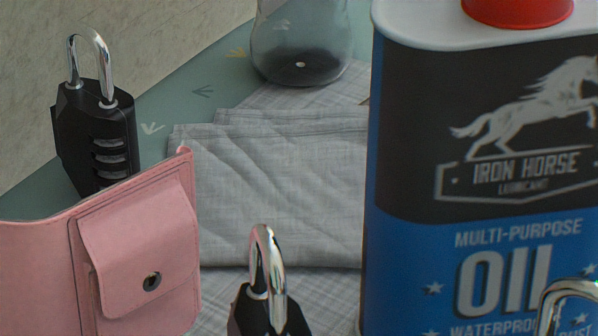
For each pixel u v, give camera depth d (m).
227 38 0.769
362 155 0.644
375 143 0.474
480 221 0.477
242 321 0.470
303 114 0.681
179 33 0.792
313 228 0.597
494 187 0.468
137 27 0.754
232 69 0.737
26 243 0.486
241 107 0.699
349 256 0.575
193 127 0.683
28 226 0.481
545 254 0.490
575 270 0.496
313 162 0.643
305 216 0.607
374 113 0.469
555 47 0.434
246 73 0.732
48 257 0.491
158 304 0.528
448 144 0.454
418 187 0.468
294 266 0.584
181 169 0.509
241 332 0.465
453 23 0.444
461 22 0.444
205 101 0.711
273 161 0.647
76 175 0.635
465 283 0.495
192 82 0.729
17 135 0.699
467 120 0.448
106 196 0.493
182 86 0.726
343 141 0.655
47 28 0.688
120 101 0.604
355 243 0.580
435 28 0.442
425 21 0.447
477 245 0.484
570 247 0.489
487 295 0.500
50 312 0.508
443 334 0.510
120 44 0.747
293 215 0.609
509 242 0.484
